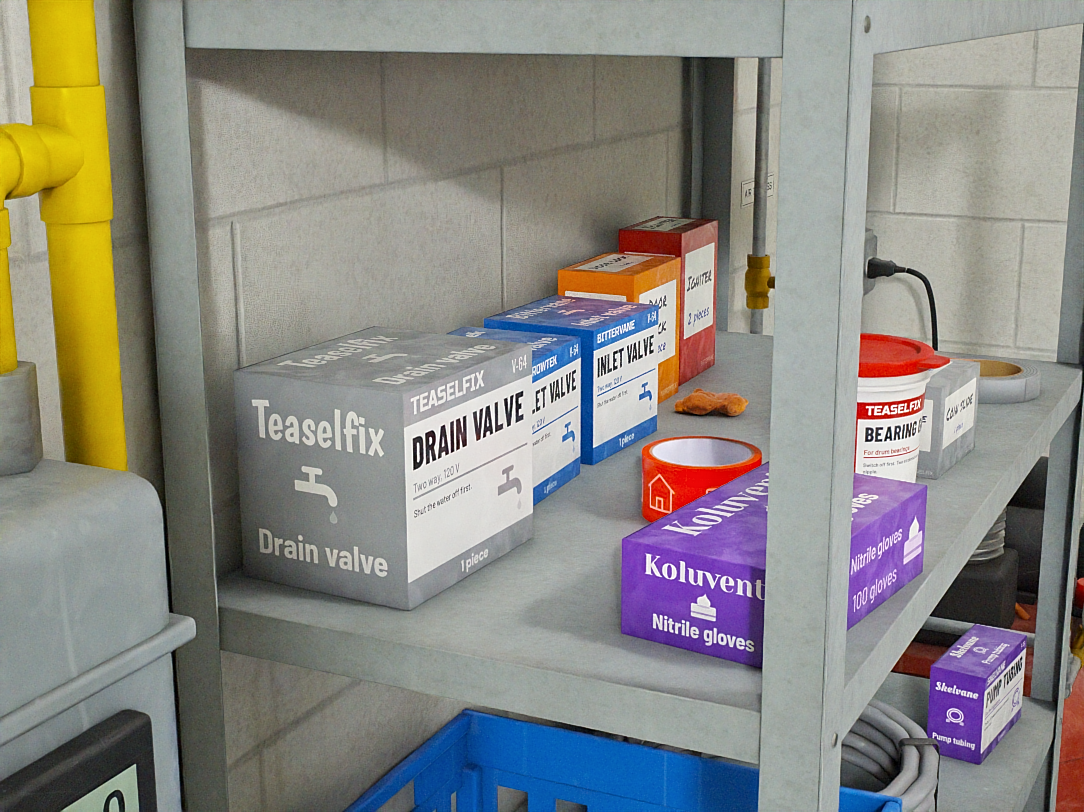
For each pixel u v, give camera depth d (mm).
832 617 901
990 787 1680
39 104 829
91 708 783
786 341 869
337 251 1266
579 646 1026
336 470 1086
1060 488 1823
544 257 1597
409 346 1182
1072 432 1803
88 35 829
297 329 1228
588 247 1689
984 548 2165
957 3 1029
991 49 2501
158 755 833
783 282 862
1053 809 1898
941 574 1182
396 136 1326
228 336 1152
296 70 1191
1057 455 1816
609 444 1433
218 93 1113
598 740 1412
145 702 819
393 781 1343
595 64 1655
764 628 914
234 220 1144
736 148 2062
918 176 2594
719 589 995
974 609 2158
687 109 1897
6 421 800
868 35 838
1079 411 1794
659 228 1679
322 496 1097
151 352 1079
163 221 1037
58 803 742
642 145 1788
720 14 848
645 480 1262
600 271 1546
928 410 1355
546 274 1606
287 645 1077
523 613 1080
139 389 1072
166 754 839
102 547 777
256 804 1249
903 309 2654
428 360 1138
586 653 1015
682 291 1664
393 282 1346
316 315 1249
